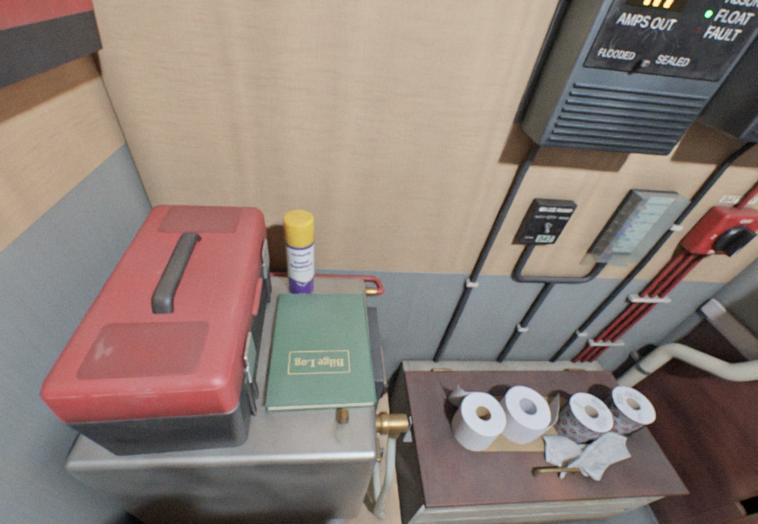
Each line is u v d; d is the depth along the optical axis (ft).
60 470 1.502
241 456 1.458
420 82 1.792
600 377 3.651
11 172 1.228
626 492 2.832
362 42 1.654
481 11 1.600
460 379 3.453
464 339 3.446
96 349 1.139
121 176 1.870
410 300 2.982
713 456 3.194
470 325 3.290
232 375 1.175
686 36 1.473
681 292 3.148
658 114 1.710
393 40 1.656
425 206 2.324
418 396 3.269
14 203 1.244
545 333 3.465
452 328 3.207
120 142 1.852
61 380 1.057
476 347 3.561
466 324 3.275
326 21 1.588
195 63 1.669
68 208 1.500
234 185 2.127
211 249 1.572
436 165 2.121
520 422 2.852
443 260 2.679
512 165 2.155
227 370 1.154
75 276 1.554
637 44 1.482
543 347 3.644
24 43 1.076
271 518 2.109
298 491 1.756
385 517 2.337
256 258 1.655
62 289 1.481
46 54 1.166
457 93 1.841
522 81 1.820
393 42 1.662
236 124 1.878
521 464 2.909
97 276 1.702
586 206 2.410
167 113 1.817
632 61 1.527
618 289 2.993
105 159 1.734
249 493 1.726
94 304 1.285
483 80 1.805
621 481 2.892
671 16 1.420
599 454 2.896
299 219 1.816
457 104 1.880
